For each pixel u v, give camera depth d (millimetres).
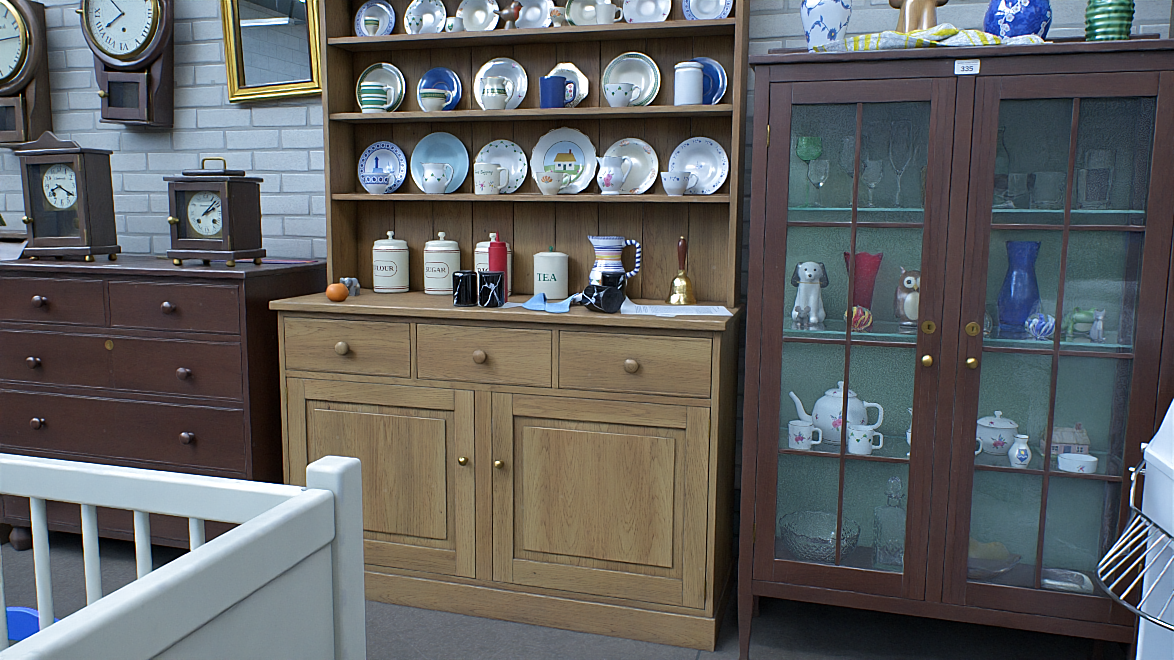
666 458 2338
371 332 2537
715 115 2580
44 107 3292
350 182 2935
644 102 2629
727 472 2540
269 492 858
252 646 725
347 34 2877
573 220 2769
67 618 565
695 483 2321
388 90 2878
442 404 2502
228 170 2731
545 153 2750
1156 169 1877
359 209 2975
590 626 2449
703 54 2595
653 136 2666
